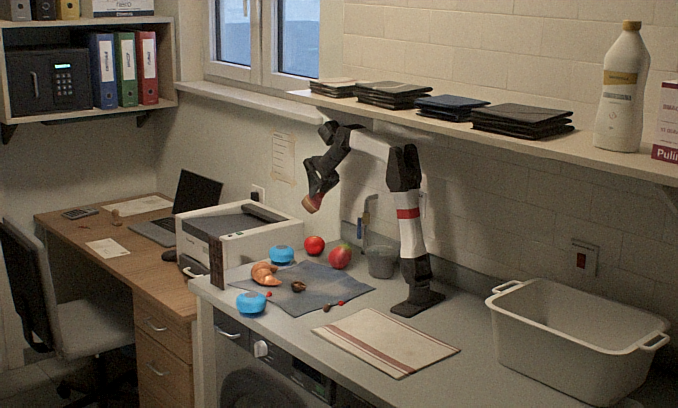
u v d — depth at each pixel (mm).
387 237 2650
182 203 3467
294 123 2955
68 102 3263
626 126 1739
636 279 1967
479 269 2369
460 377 1892
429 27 2345
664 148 1680
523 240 2220
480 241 2345
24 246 2770
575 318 2029
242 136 3249
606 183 1983
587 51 1956
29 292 2875
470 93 2270
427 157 2451
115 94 3371
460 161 2348
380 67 2540
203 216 2927
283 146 3035
